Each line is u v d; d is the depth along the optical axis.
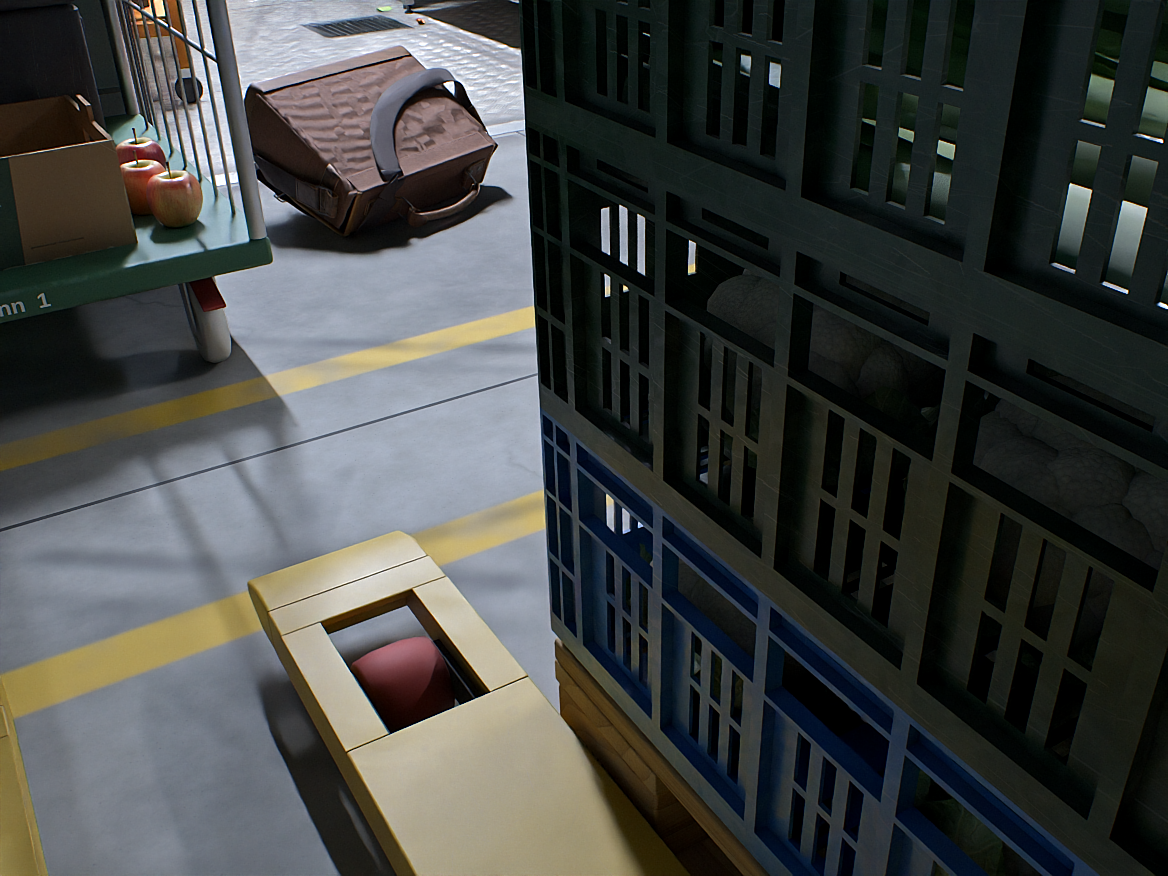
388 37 3.678
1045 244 0.398
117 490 1.364
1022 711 0.519
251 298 1.858
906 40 0.428
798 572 0.586
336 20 3.963
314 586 1.053
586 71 0.630
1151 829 0.430
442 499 1.328
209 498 1.343
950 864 0.532
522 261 1.966
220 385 1.593
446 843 0.796
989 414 0.570
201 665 1.090
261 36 3.748
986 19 0.393
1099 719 0.437
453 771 0.853
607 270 0.652
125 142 1.722
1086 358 0.385
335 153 2.044
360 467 1.394
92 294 1.454
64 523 1.306
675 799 0.822
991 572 0.468
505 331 1.721
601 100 0.625
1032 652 0.543
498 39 3.603
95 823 0.928
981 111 0.405
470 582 1.189
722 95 0.531
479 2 4.193
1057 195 0.388
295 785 0.957
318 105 2.095
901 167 0.483
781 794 0.667
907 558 0.509
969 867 0.530
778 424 0.549
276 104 2.056
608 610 0.811
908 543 0.506
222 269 1.527
